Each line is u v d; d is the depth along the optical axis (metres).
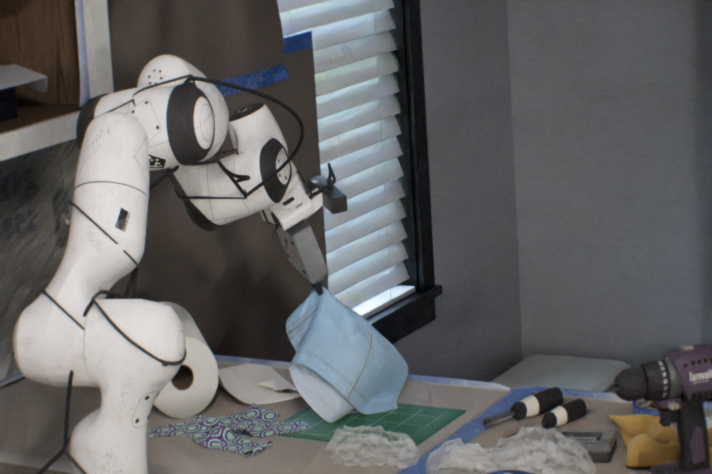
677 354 2.670
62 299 2.542
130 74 3.969
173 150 2.676
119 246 2.561
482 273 5.579
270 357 4.499
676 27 5.379
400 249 5.187
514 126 5.721
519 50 5.664
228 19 4.288
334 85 4.827
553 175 5.681
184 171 2.958
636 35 5.451
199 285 4.273
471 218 5.500
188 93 2.679
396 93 5.138
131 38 3.968
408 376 3.514
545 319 5.788
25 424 3.417
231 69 4.312
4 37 3.584
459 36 5.388
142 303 2.532
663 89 5.437
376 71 5.019
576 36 5.554
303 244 3.178
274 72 4.455
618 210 5.587
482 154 5.549
